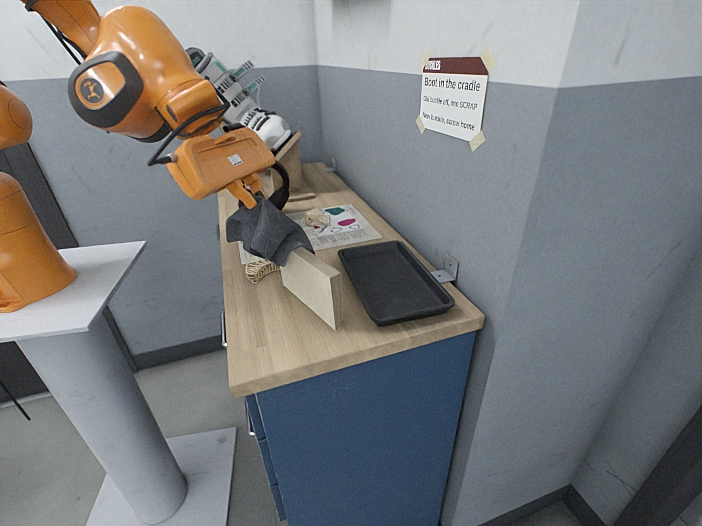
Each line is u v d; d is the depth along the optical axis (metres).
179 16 1.135
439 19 0.594
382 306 0.629
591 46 0.400
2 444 1.407
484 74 0.516
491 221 0.568
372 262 0.759
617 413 0.913
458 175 0.627
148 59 0.492
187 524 1.134
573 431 0.921
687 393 0.748
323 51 1.225
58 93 1.129
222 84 1.047
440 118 0.642
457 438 0.829
